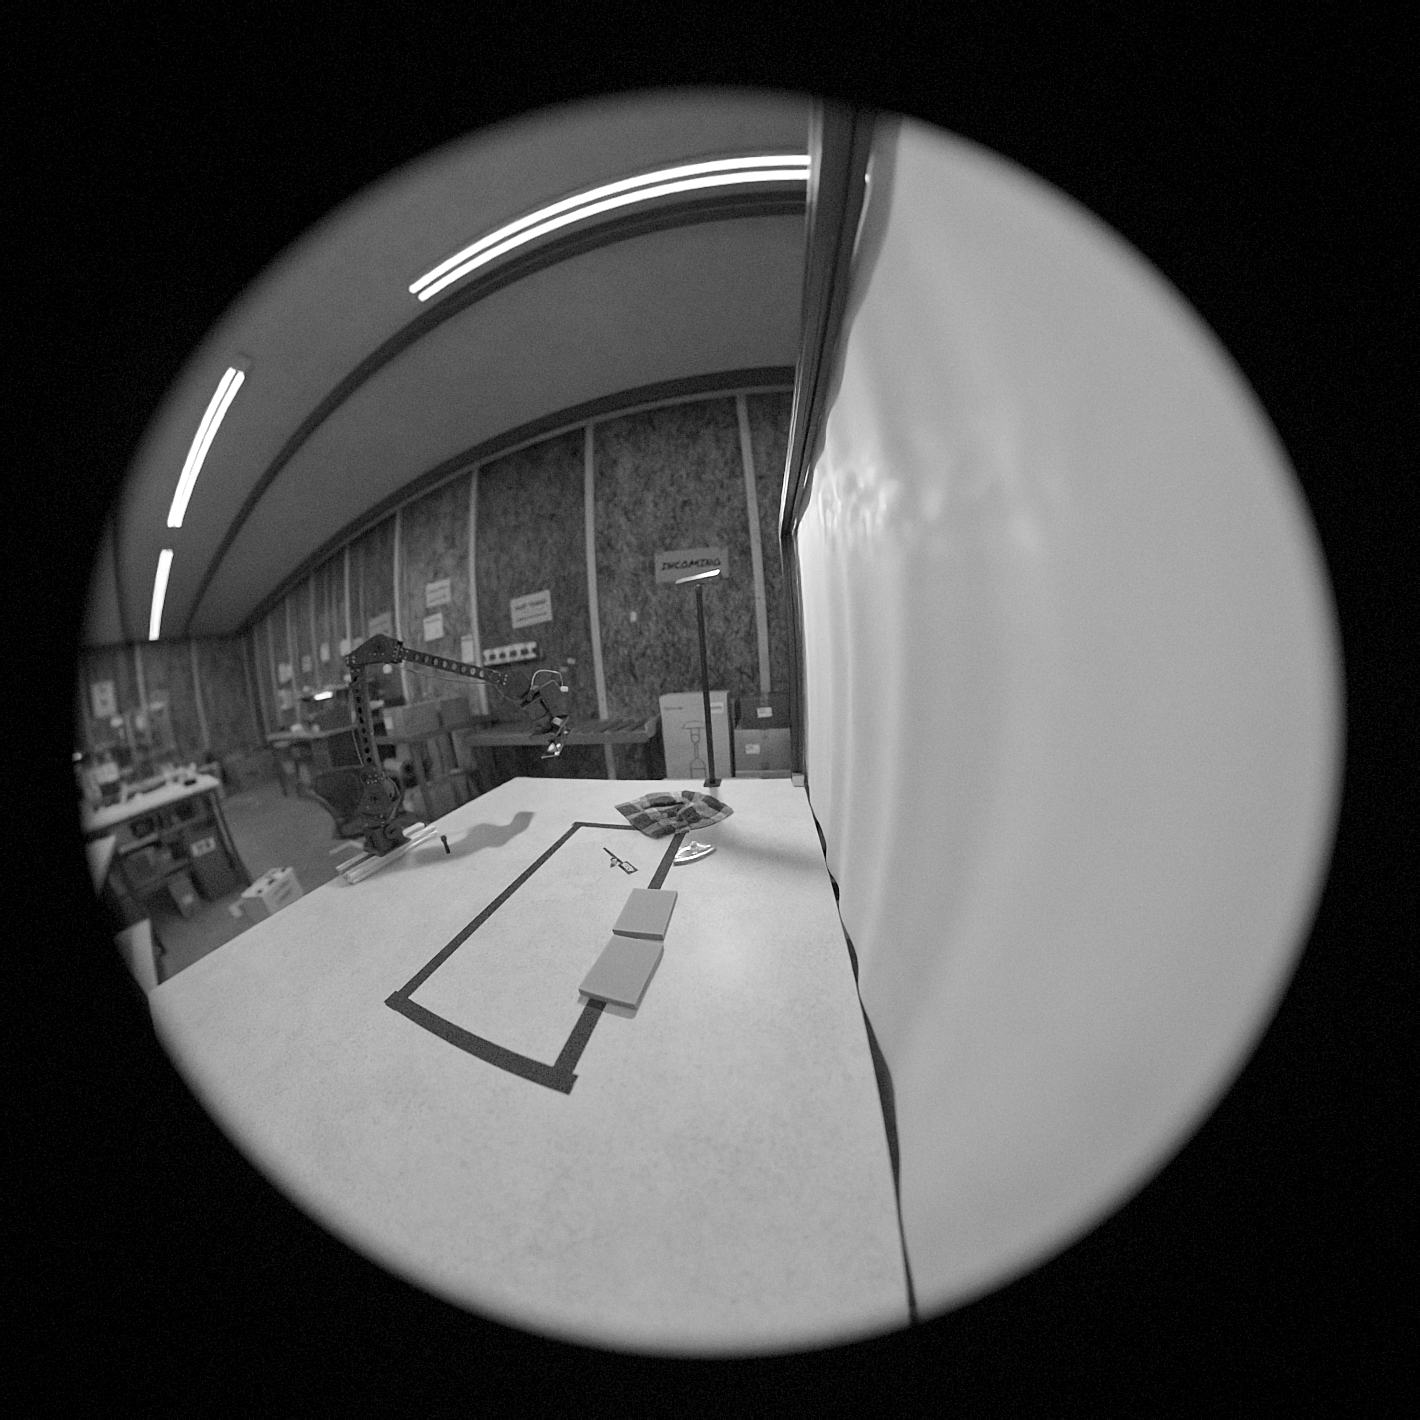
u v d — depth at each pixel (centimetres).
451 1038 27.8
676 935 51.4
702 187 43.9
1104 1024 5.2
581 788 124.0
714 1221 11.9
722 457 206.7
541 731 93.6
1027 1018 9.4
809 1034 31.5
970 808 19.4
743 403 193.4
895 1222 9.1
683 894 62.5
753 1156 18.0
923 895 24.7
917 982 23.5
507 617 253.2
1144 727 6.4
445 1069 23.3
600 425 211.4
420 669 278.3
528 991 38.2
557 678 256.6
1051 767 11.6
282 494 138.3
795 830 84.1
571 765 269.6
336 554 274.3
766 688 233.4
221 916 73.7
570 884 65.8
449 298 69.5
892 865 30.9
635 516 223.8
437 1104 18.7
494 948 45.8
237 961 22.1
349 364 77.0
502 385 146.3
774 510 210.2
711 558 222.6
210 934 59.0
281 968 26.5
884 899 32.1
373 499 214.5
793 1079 26.0
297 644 317.3
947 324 10.7
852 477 36.1
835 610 55.7
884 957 30.6
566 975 42.1
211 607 214.3
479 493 235.3
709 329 130.3
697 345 143.2
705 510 216.6
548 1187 13.5
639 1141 19.6
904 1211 9.6
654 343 138.6
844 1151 17.0
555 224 49.1
